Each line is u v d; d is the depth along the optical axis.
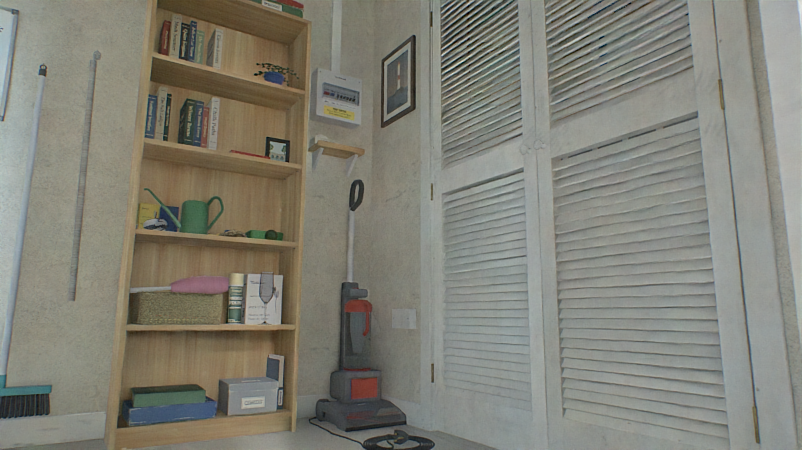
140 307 1.851
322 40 2.697
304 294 2.448
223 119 2.326
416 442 1.899
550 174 1.695
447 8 2.308
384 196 2.605
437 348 2.116
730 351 1.186
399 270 2.418
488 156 1.964
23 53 1.971
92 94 2.043
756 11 1.209
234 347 2.213
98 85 2.095
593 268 1.545
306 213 2.511
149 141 1.923
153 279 2.080
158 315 1.872
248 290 2.147
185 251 2.160
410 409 2.206
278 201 2.413
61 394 1.887
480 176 1.992
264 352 2.279
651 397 1.340
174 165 2.184
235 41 2.408
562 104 1.698
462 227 2.095
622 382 1.413
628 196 1.457
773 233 1.133
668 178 1.359
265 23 2.356
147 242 2.087
